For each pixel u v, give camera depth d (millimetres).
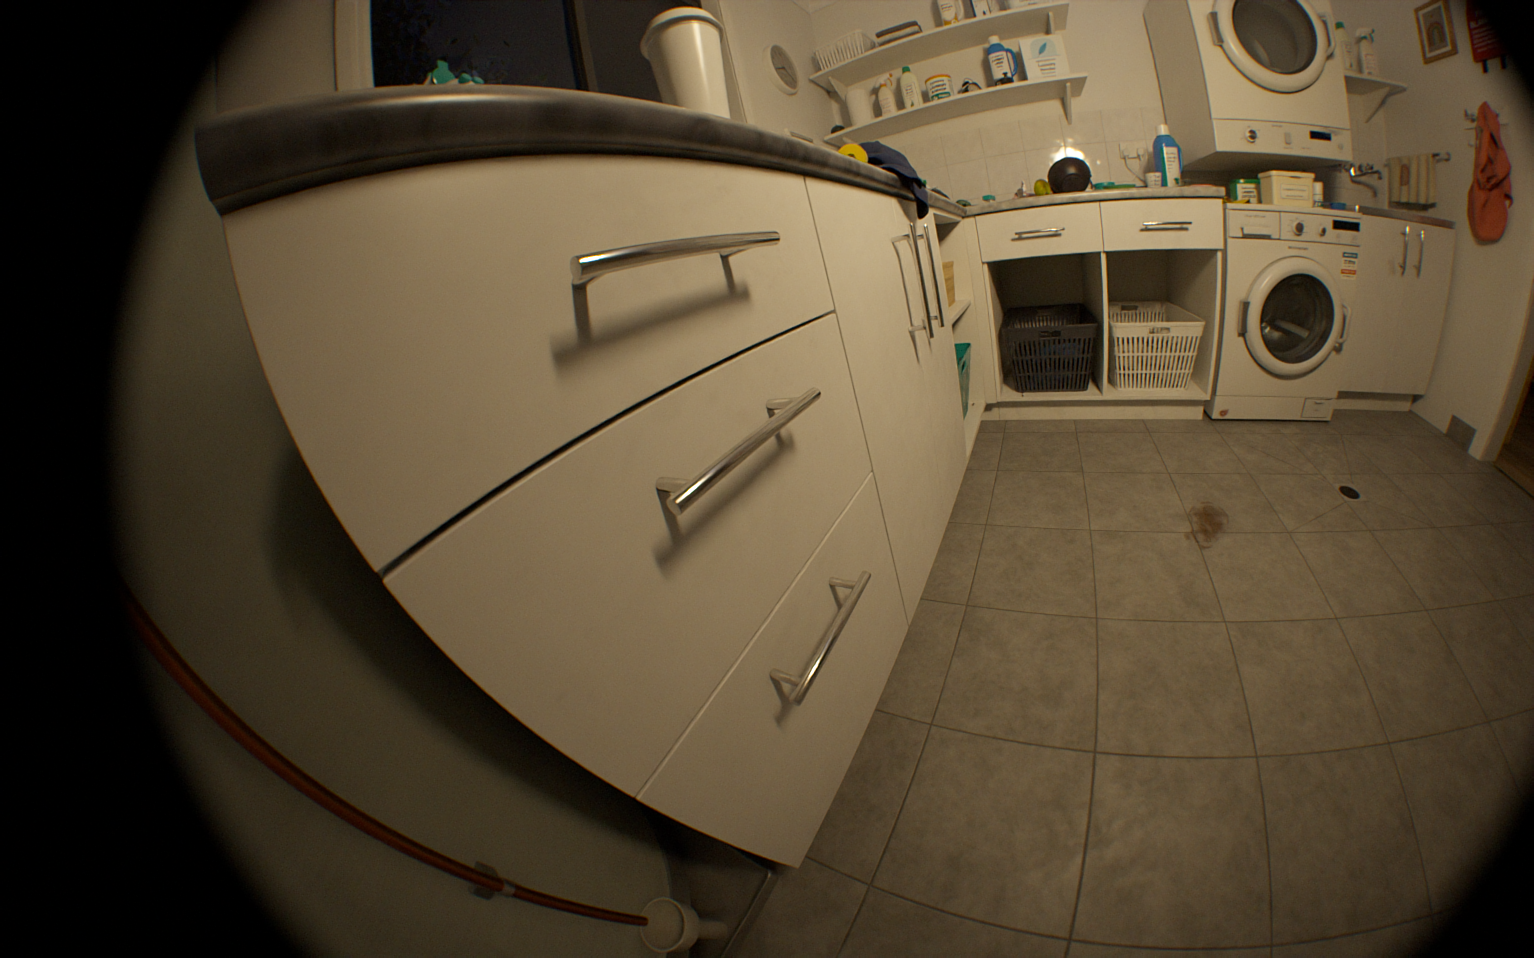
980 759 525
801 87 1403
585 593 180
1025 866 351
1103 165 1347
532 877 173
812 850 432
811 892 370
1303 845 188
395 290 90
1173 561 758
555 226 155
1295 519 694
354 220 67
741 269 293
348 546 186
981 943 268
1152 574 750
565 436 174
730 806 259
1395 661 291
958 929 293
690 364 253
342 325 72
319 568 135
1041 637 710
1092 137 1300
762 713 312
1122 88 1117
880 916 328
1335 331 784
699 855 423
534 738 334
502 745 258
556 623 162
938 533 859
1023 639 719
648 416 223
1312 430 957
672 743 219
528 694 140
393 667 175
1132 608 694
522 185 133
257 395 101
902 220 647
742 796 274
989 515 1108
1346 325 730
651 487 226
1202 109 783
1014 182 1563
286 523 113
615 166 180
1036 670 648
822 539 414
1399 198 575
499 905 125
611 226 186
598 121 147
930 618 832
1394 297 649
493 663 127
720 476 226
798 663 368
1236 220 849
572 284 170
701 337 261
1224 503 849
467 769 191
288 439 138
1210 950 146
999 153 1515
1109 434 1335
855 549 485
